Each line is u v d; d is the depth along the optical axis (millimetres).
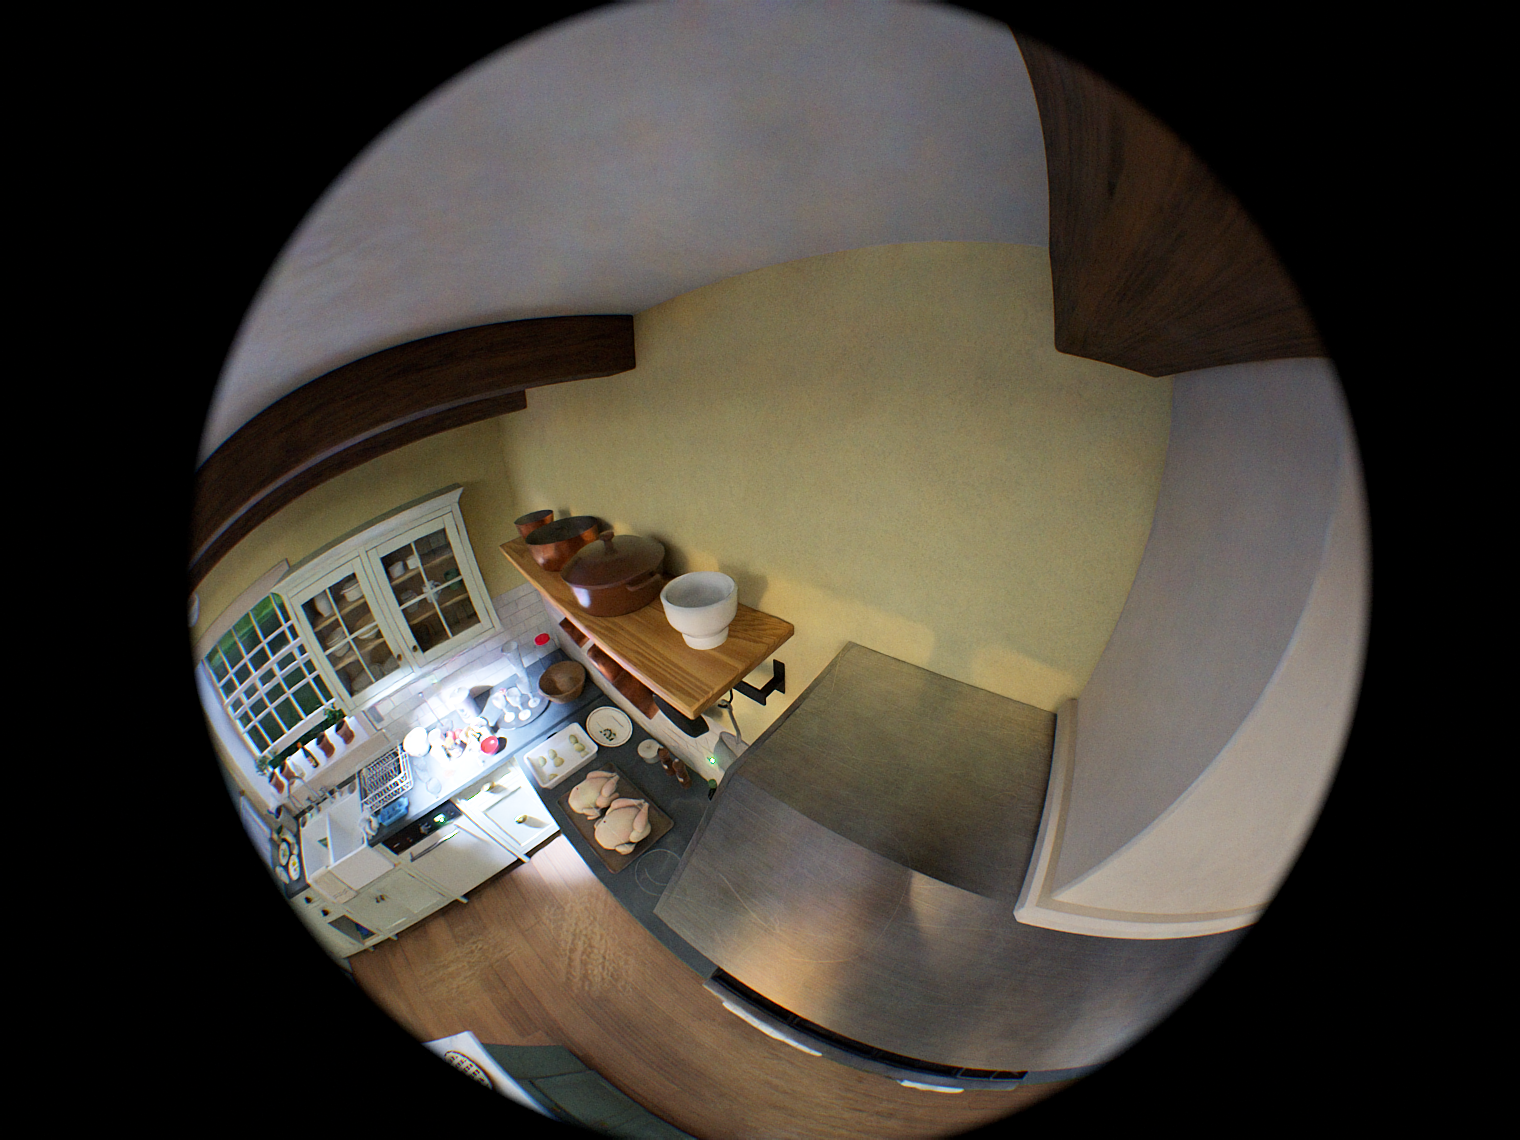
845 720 454
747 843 343
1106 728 252
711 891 329
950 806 324
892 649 558
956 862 262
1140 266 52
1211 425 125
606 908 1346
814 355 441
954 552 438
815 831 322
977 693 472
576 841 1052
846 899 274
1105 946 111
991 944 185
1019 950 166
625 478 836
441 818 1015
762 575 672
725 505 658
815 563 586
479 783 1249
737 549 685
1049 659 398
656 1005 829
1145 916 94
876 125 100
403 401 313
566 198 151
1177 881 79
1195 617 145
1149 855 103
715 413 586
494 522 1647
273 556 464
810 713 469
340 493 820
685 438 653
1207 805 73
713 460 632
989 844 271
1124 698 236
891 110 81
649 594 720
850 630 596
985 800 321
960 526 420
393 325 204
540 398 1019
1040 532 358
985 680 473
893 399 407
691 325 536
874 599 543
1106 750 231
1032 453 331
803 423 497
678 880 351
